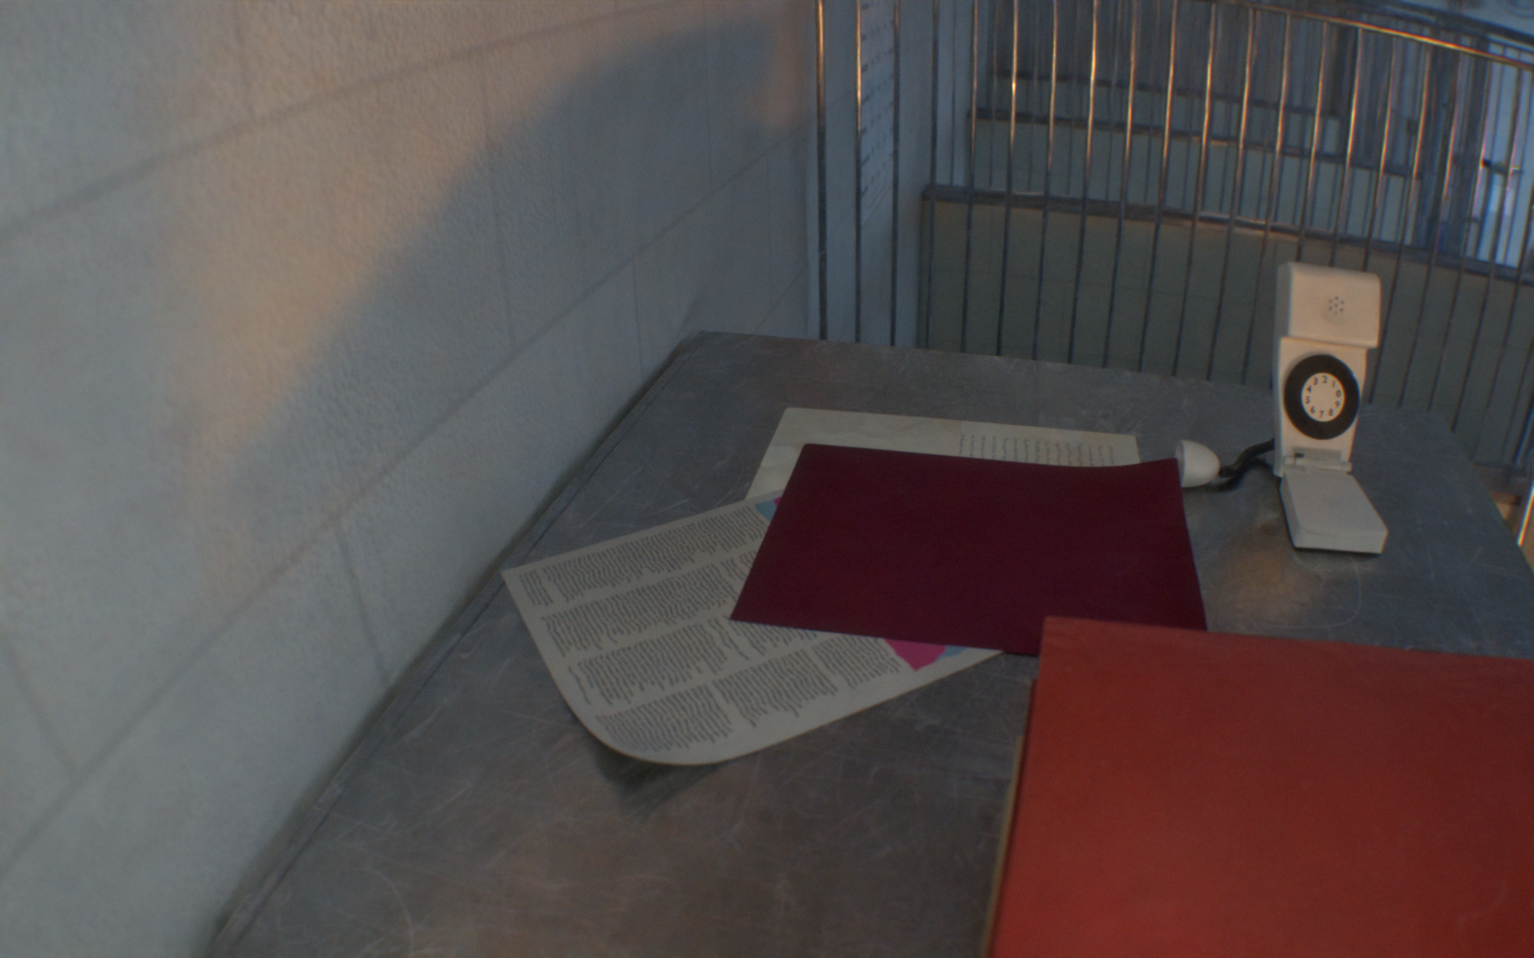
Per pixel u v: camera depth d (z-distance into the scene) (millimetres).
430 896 413
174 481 366
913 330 2640
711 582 620
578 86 676
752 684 540
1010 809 398
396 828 447
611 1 700
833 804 466
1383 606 573
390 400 519
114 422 329
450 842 441
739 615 591
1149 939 262
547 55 625
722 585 617
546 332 689
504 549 667
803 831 452
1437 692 343
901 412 812
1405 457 738
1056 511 680
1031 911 277
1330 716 338
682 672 549
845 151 1576
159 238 338
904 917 407
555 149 660
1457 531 642
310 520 462
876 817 458
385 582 532
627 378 842
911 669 547
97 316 312
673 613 594
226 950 372
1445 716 328
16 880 275
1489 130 4048
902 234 2274
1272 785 309
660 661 557
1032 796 318
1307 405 684
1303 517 631
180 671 376
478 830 449
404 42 473
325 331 456
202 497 384
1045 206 1280
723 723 514
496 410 636
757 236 1159
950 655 556
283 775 449
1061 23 4484
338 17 416
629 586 618
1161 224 2395
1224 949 254
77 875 308
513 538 678
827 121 1431
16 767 281
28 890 281
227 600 405
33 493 290
